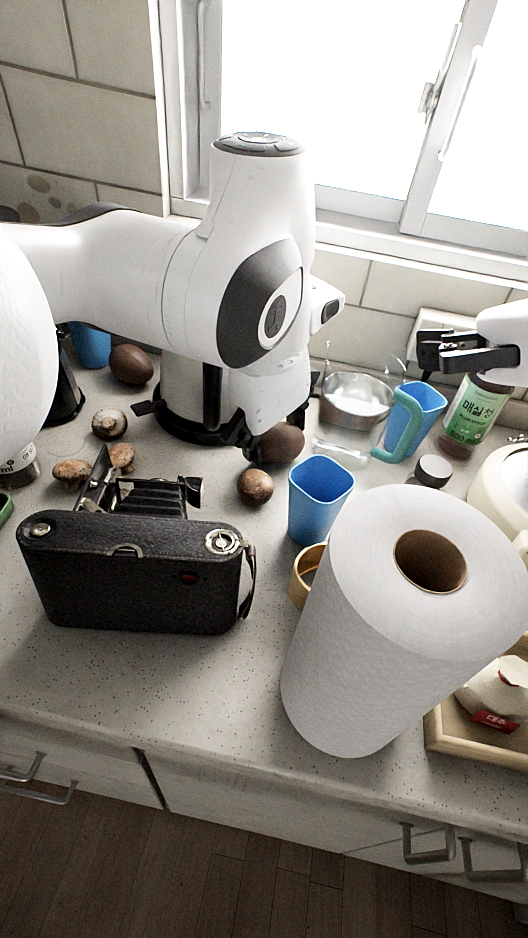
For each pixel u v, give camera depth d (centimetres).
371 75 56.6
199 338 31.7
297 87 58.6
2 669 41.0
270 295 30.9
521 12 48.7
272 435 59.5
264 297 30.7
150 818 101.6
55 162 60.6
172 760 52.8
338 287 65.7
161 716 39.9
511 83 52.2
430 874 87.7
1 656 41.7
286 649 45.5
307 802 56.8
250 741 39.4
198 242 30.4
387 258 63.0
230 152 30.6
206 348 32.2
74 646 43.1
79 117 56.5
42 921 89.6
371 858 87.9
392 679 25.5
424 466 56.4
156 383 73.0
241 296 29.9
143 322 33.0
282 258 32.0
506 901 99.8
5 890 91.8
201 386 58.8
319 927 93.2
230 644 45.2
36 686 40.3
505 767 39.9
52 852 96.1
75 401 64.8
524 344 27.0
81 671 41.7
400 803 37.9
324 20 54.1
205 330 30.9
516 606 25.2
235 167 30.5
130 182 60.6
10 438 15.8
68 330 53.3
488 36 50.1
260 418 51.9
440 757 40.3
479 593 25.5
